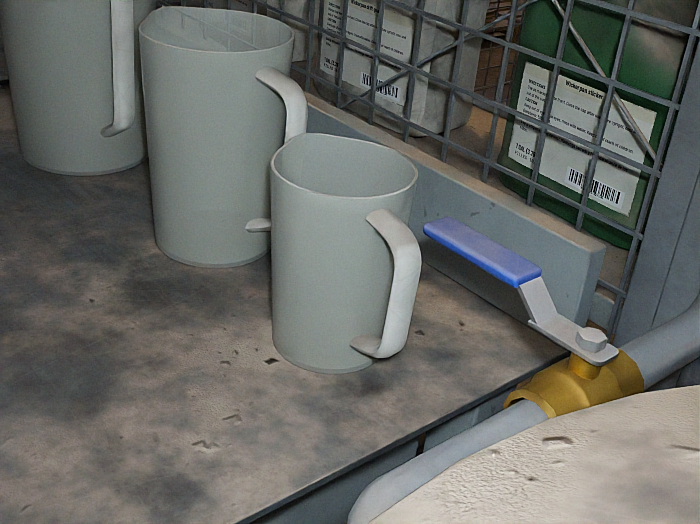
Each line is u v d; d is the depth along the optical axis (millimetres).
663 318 627
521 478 268
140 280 650
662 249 620
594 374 414
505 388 582
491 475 272
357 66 1009
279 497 475
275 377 564
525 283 430
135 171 810
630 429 292
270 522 617
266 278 667
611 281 748
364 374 575
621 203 780
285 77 593
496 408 651
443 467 366
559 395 405
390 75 973
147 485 474
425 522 253
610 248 799
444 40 935
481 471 276
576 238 591
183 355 576
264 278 667
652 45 717
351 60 1014
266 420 528
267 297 645
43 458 485
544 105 820
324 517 659
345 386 562
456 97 989
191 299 634
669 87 715
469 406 562
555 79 670
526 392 408
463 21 725
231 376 561
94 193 765
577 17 765
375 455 516
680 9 739
